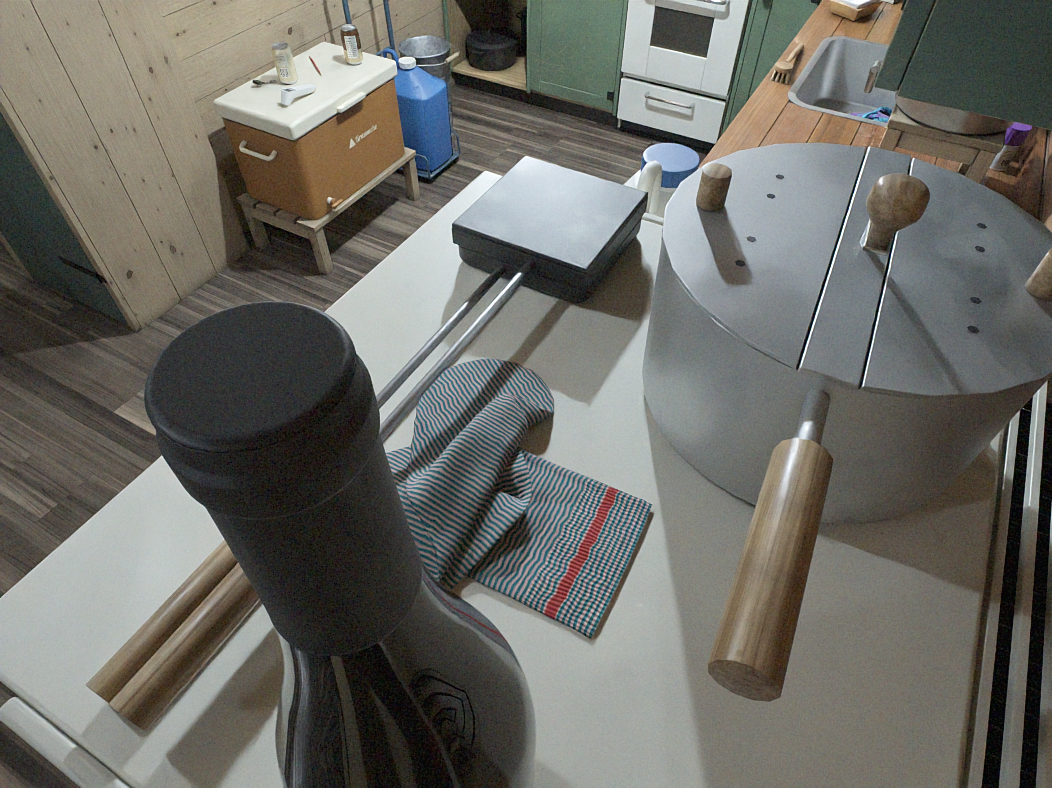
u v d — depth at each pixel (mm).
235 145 2389
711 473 424
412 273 572
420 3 3192
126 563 395
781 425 360
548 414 462
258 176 2444
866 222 402
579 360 506
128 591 384
